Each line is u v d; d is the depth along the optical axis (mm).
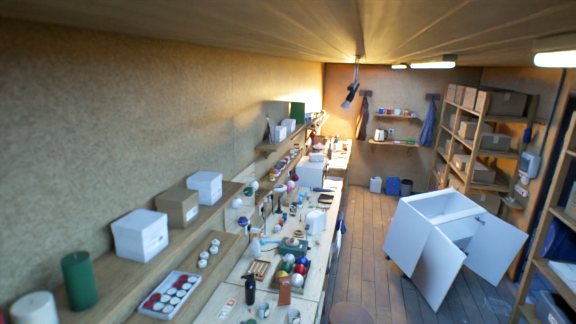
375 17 476
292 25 601
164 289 1207
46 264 764
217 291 1766
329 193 3287
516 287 3207
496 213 3649
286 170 2605
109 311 721
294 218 2724
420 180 5497
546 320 2056
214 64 1496
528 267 2172
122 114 955
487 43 847
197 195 1146
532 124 3221
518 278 3257
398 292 3080
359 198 5272
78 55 790
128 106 976
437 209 3575
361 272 3365
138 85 1009
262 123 2315
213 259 1408
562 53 590
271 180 2372
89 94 833
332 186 3642
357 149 5629
